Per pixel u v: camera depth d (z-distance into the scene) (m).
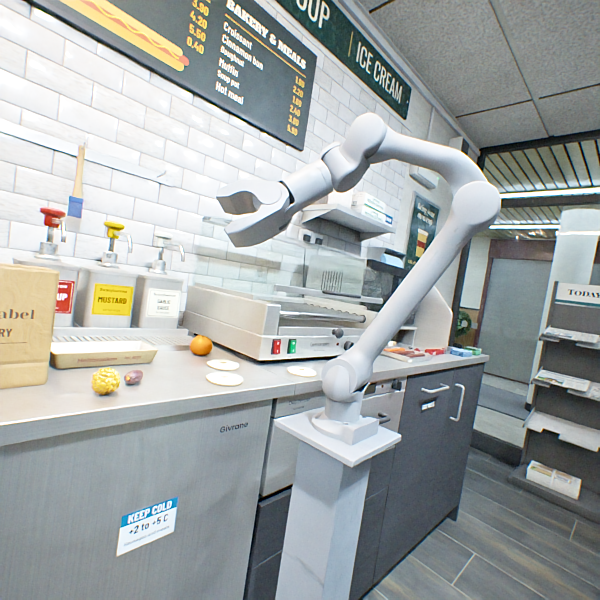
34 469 0.491
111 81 1.075
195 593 0.725
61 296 0.876
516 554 1.773
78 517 0.541
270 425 0.825
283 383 0.808
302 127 1.620
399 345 1.766
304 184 0.619
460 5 1.716
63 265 0.868
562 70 2.053
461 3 1.705
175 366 0.808
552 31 1.792
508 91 2.311
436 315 1.750
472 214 0.522
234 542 0.782
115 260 1.000
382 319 0.596
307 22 1.566
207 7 1.231
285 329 0.970
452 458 1.762
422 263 0.570
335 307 1.418
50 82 0.974
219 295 1.073
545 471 2.476
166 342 0.982
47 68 0.965
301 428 0.618
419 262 0.577
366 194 1.781
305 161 1.690
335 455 0.549
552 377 2.470
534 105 2.424
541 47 1.904
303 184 0.619
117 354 0.736
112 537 0.584
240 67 1.353
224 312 1.047
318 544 0.603
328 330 1.104
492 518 2.044
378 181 2.136
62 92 0.996
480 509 2.116
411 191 2.450
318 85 1.683
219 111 1.338
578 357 2.553
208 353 0.949
